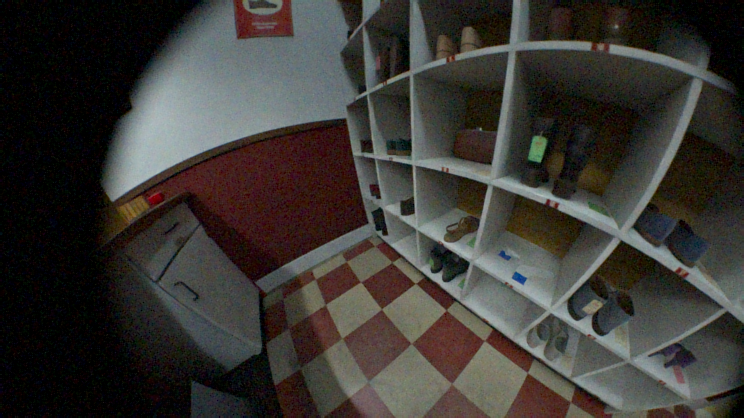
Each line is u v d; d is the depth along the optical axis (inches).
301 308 33.88
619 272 18.33
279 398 17.43
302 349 26.16
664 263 6.77
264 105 18.16
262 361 20.24
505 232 31.93
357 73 26.47
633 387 13.32
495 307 32.56
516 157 18.30
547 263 24.81
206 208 17.29
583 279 13.39
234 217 23.08
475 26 14.29
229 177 19.30
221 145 15.30
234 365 15.96
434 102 19.86
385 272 45.70
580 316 15.51
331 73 23.68
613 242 9.97
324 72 22.54
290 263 38.84
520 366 26.06
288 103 21.47
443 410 20.65
